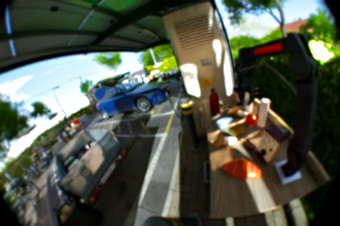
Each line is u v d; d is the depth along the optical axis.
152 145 1.766
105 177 0.934
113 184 1.071
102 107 4.166
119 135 2.556
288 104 0.612
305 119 0.076
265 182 0.152
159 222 0.155
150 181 1.054
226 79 0.918
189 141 1.547
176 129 1.990
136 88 3.748
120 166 1.431
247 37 6.620
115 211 0.647
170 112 2.826
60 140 3.933
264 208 0.086
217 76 0.934
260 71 1.068
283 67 0.550
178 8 0.667
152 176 1.123
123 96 3.473
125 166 1.412
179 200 0.721
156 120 2.672
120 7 1.005
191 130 1.180
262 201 0.109
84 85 10.010
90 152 0.893
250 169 0.203
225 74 0.896
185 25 0.760
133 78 7.788
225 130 0.475
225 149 0.371
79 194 0.520
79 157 1.316
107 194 0.894
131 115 3.799
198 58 0.903
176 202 0.706
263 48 0.169
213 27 0.694
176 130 1.959
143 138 2.076
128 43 3.071
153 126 2.426
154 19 1.847
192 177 0.945
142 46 4.173
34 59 0.605
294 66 0.083
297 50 0.061
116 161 1.209
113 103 3.784
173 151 1.464
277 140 0.157
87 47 1.356
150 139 1.964
